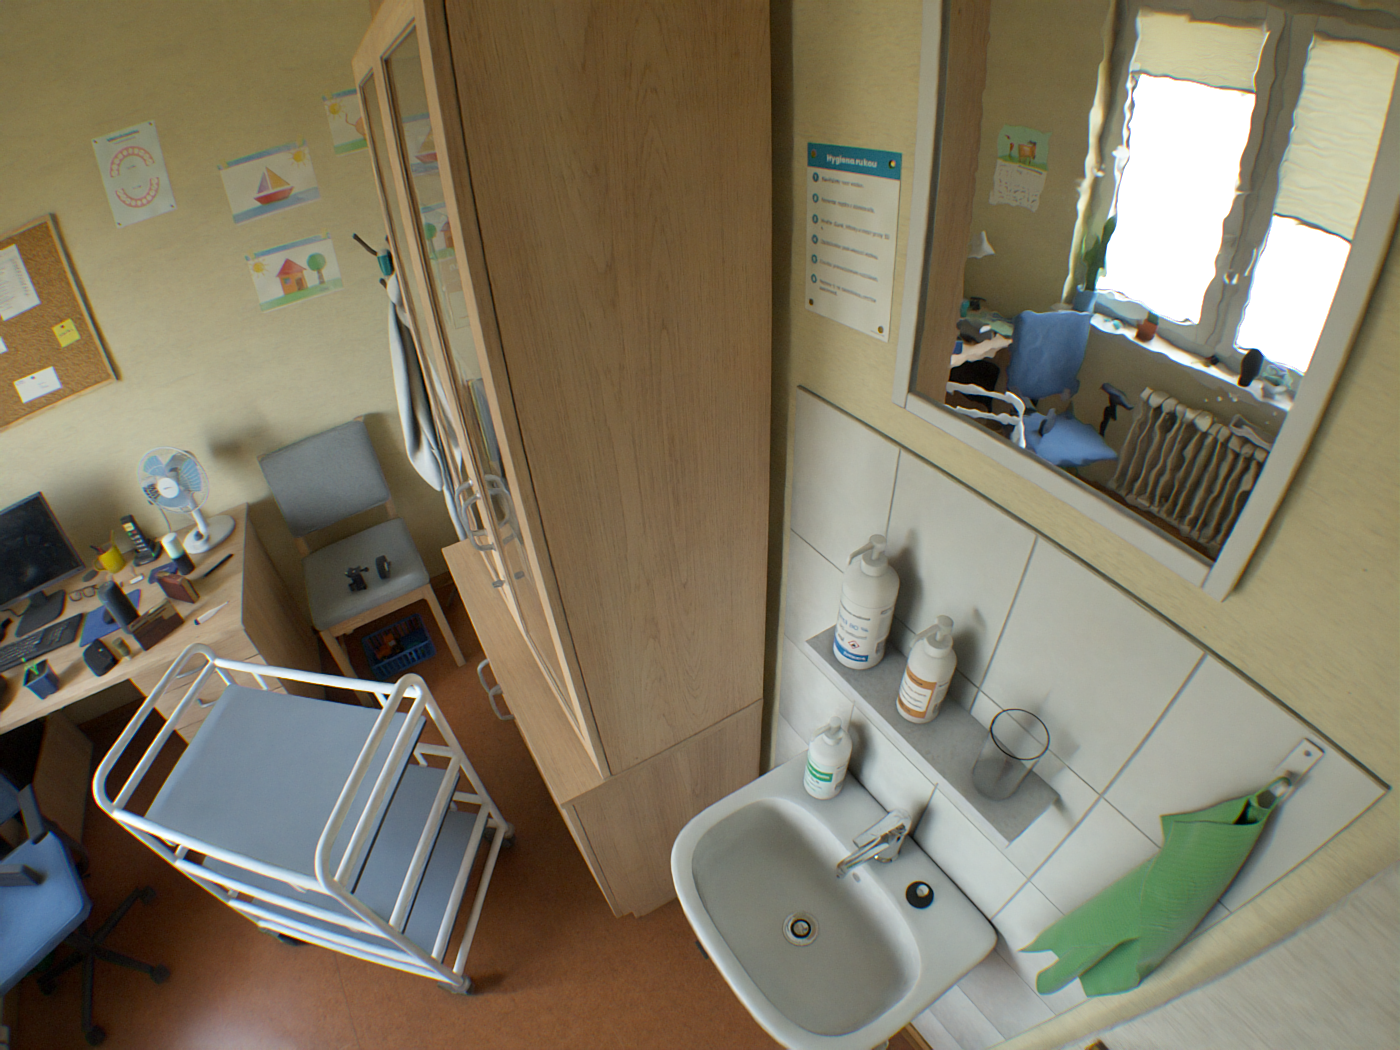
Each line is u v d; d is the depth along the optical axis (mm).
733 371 822
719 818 1074
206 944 1475
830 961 972
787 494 1005
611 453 788
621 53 530
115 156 1310
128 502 1844
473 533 1281
